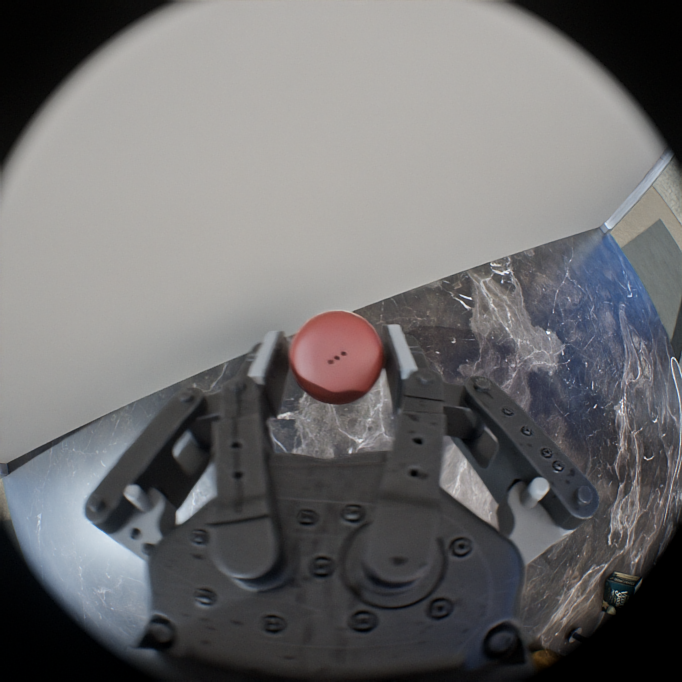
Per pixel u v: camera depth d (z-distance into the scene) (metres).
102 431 0.306
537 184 0.253
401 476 0.051
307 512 0.050
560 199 0.308
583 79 0.091
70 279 0.122
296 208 0.181
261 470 0.054
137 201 0.113
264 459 0.060
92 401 0.265
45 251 0.092
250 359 0.110
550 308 0.411
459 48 0.085
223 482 0.050
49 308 0.124
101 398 0.272
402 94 0.117
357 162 0.162
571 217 0.393
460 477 0.311
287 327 0.348
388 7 0.058
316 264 0.255
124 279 0.155
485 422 0.071
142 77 0.055
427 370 0.090
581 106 0.126
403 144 0.158
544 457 0.053
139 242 0.138
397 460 0.055
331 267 0.270
